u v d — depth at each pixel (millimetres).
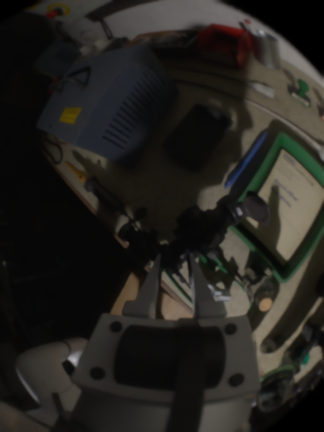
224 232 135
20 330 1729
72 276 1990
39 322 2093
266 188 158
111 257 1529
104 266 1600
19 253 3775
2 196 1810
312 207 108
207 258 227
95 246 1671
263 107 133
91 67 172
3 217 4541
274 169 146
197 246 135
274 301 152
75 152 430
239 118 172
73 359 266
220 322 53
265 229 163
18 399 675
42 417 51
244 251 191
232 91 164
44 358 148
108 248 1551
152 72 158
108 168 346
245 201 110
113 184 338
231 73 150
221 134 184
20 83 487
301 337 92
